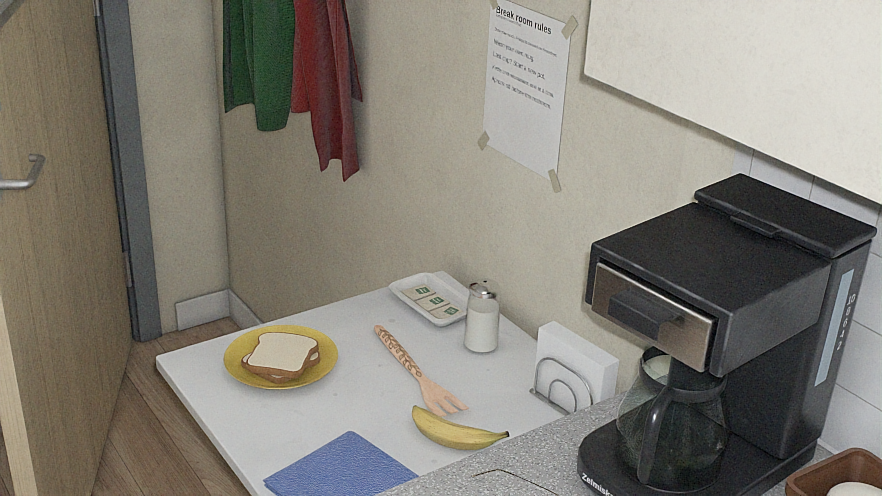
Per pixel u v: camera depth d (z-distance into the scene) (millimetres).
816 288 1206
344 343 1920
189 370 1828
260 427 1696
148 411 2936
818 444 1452
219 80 3009
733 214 1294
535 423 1731
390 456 1631
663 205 1616
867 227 1253
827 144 968
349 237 2550
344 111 2305
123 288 3088
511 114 1883
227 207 3199
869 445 1384
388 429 1703
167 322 3276
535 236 1913
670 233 1256
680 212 1308
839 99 946
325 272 2715
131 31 2828
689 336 1140
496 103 1913
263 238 3015
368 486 1564
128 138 2934
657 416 1206
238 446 1652
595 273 1238
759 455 1363
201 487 2668
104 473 2702
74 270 2477
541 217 1884
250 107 2868
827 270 1206
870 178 938
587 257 1802
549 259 1894
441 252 2204
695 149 1533
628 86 1168
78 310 2511
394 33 2153
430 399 1767
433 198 2179
